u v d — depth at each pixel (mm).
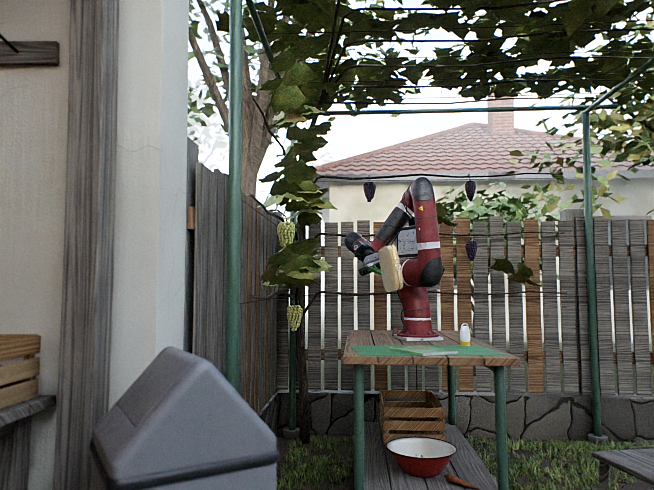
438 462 2168
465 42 2890
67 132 1639
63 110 1645
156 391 1213
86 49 1538
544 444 3304
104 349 1532
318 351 3634
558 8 2331
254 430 1217
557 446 3287
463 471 2276
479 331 3585
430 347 2185
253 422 1218
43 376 1589
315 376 3623
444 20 2547
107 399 1552
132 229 1606
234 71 1912
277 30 2668
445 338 2676
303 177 2600
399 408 2580
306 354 3657
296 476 2812
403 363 1976
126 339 1584
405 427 2572
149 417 1122
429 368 3586
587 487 2665
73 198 1509
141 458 1092
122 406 1312
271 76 7406
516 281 3516
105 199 1540
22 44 1643
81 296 1488
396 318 3621
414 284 2513
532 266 3597
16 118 1651
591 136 6369
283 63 2128
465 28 2461
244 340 2583
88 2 1548
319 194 3123
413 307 2601
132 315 1588
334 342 3632
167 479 1109
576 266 3623
